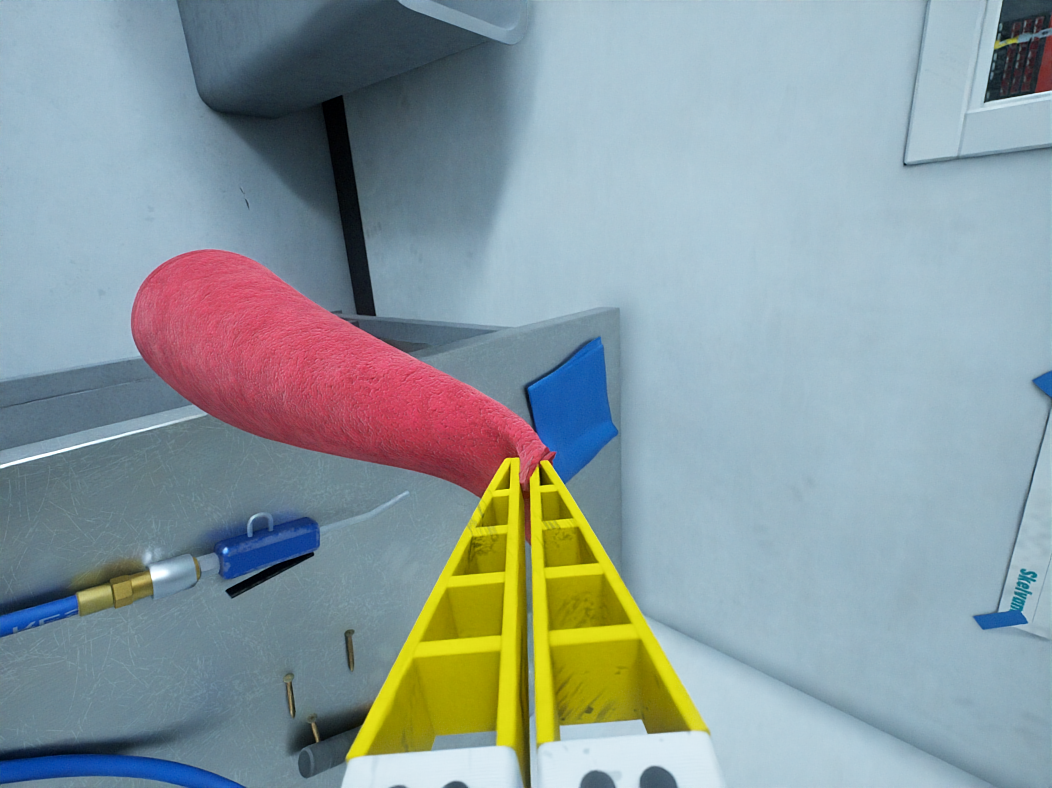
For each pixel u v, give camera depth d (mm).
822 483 695
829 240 615
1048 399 522
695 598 892
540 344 664
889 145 554
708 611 880
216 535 393
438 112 1004
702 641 907
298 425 189
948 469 595
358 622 508
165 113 1031
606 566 92
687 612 912
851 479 669
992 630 607
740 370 731
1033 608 573
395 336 1136
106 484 336
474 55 906
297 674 465
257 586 424
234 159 1137
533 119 857
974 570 603
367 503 495
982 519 585
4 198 879
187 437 368
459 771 60
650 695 76
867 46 544
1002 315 528
